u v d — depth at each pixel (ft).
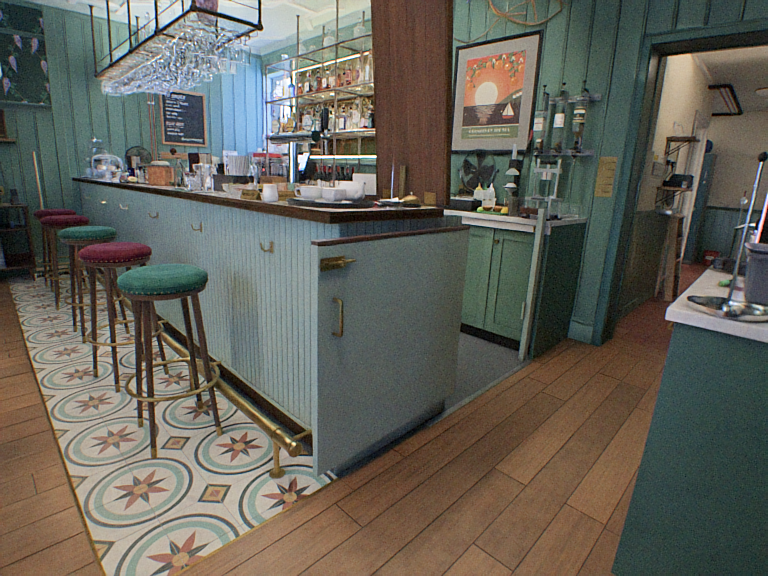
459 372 8.429
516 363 8.963
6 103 12.853
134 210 10.104
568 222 9.073
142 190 8.716
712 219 22.515
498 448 6.043
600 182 9.568
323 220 4.376
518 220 8.828
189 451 5.644
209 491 4.949
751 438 2.871
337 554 4.194
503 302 9.519
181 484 5.029
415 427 6.482
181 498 4.808
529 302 8.730
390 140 6.116
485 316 9.889
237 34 9.200
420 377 5.954
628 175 9.081
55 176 14.291
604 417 6.957
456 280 6.150
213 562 4.017
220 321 7.253
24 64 13.013
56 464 5.209
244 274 6.318
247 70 18.444
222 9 14.009
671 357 3.176
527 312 8.796
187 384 7.431
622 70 8.893
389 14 5.551
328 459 4.824
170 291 5.064
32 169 13.779
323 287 4.228
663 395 3.253
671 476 3.286
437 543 4.383
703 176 21.240
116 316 10.064
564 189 10.198
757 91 16.306
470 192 11.441
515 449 6.030
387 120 6.059
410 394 5.850
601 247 9.787
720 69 14.216
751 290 3.331
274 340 5.956
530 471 5.567
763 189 20.741
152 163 9.200
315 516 4.681
